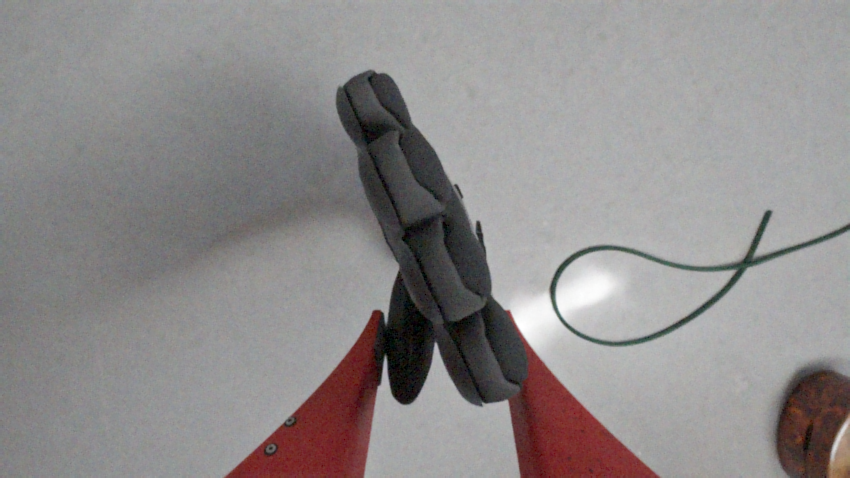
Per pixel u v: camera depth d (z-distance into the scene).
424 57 0.367
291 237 0.374
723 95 0.379
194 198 0.369
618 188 0.381
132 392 0.379
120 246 0.369
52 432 0.379
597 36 0.371
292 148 0.369
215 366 0.380
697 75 0.376
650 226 0.385
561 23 0.369
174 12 0.357
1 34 0.353
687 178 0.383
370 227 0.376
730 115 0.380
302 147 0.369
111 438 0.381
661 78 0.376
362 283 0.379
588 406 0.395
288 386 0.384
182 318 0.376
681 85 0.377
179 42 0.359
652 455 0.401
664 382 0.396
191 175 0.367
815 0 0.375
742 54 0.377
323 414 0.119
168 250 0.371
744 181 0.385
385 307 0.382
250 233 0.373
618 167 0.380
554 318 0.388
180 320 0.376
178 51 0.359
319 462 0.105
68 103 0.359
